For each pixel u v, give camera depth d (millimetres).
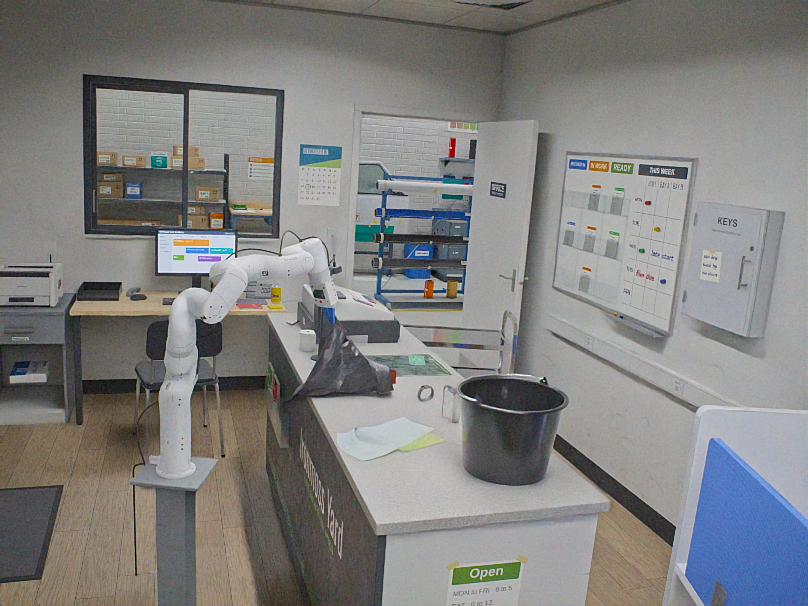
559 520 1907
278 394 3306
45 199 4627
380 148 10215
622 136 3913
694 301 3224
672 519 3501
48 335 4290
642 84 3738
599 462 4121
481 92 5337
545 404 2131
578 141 4345
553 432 1982
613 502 3917
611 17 4001
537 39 4834
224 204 9253
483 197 5294
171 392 2222
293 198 5102
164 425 2259
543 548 1912
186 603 2381
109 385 5004
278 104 4950
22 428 4319
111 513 3435
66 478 3744
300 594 2925
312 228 5189
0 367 4716
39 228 4654
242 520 3470
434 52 5169
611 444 4008
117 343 4961
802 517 1390
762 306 2914
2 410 4389
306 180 5097
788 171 2829
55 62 4470
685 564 1942
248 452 4237
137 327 4978
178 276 4821
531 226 4925
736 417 1860
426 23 5104
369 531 1833
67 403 4428
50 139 4559
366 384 2596
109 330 4927
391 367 2974
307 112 5000
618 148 3949
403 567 1796
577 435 4351
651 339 3673
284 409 3248
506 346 4291
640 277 3740
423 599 1835
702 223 3173
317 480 2496
